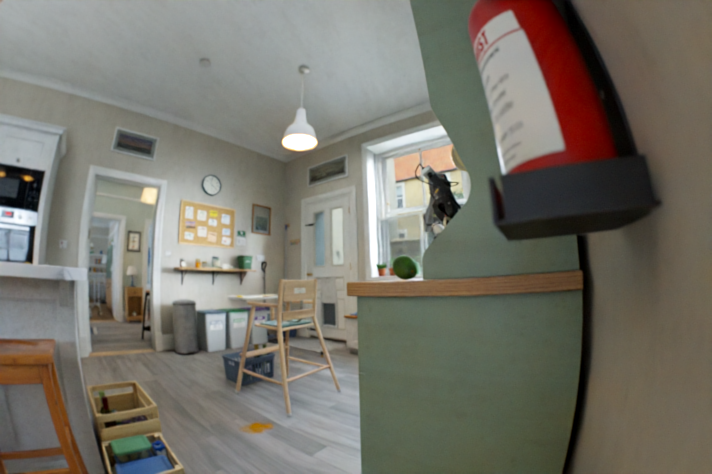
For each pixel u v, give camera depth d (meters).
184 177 3.296
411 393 0.502
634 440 0.124
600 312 0.301
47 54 1.351
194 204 3.396
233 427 1.358
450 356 0.467
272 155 4.590
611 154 0.150
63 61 1.545
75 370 0.710
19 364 0.382
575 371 0.337
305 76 2.722
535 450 0.347
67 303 0.733
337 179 4.098
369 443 0.541
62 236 1.987
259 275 4.204
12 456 0.325
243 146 4.111
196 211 3.416
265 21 1.900
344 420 1.536
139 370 2.028
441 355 0.477
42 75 1.553
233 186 3.942
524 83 0.179
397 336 0.533
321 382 2.222
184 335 2.781
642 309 0.157
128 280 4.558
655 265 0.134
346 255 3.880
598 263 0.312
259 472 0.969
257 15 1.818
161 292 2.929
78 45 1.465
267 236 4.405
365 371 0.568
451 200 0.816
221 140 3.790
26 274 0.470
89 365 1.832
